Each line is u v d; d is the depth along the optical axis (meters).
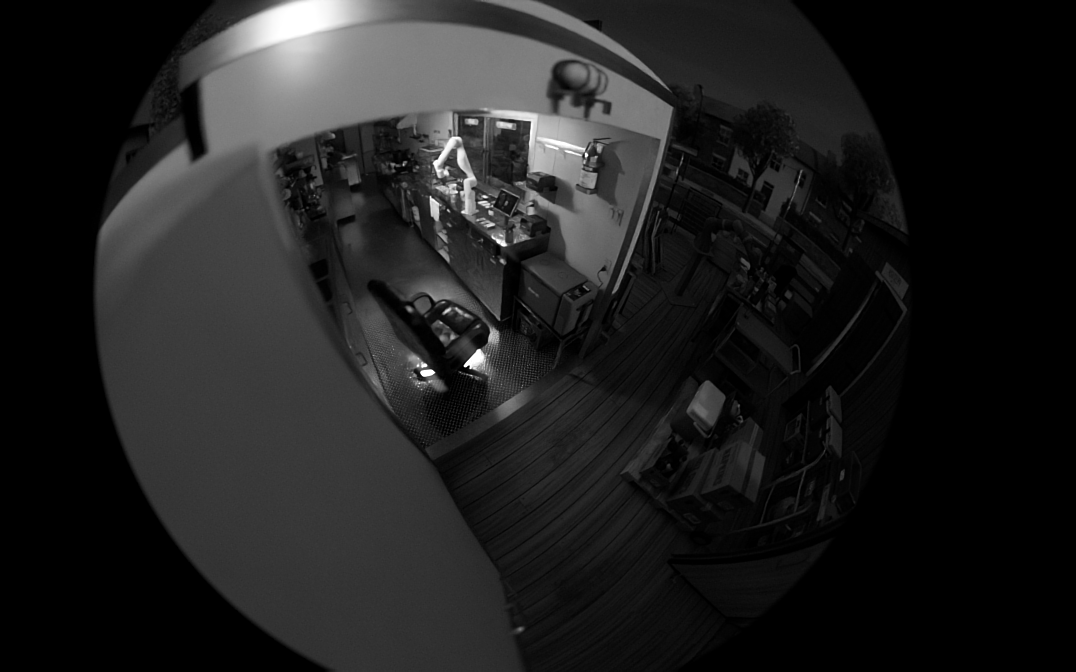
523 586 0.842
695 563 0.584
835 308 1.270
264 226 0.213
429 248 3.546
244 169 0.154
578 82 0.496
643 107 0.783
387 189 4.638
